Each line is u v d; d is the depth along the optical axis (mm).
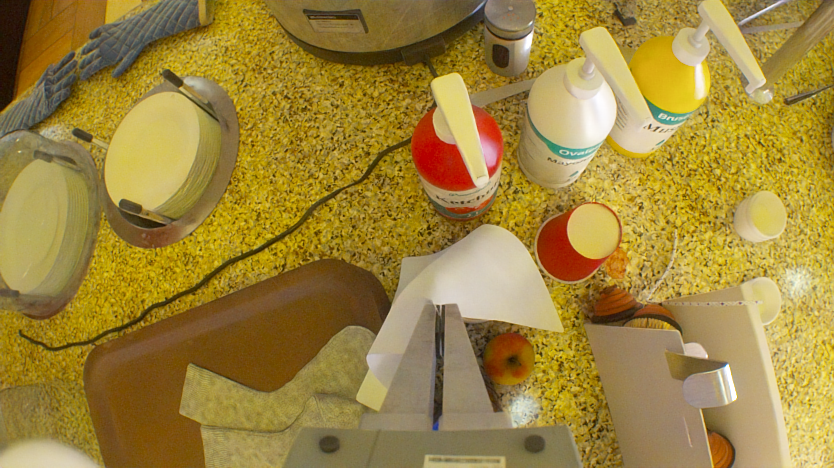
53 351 626
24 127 726
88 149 691
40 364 628
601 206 407
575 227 408
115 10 2056
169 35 703
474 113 375
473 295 274
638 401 346
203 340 488
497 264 332
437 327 208
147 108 633
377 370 319
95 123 700
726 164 486
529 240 519
